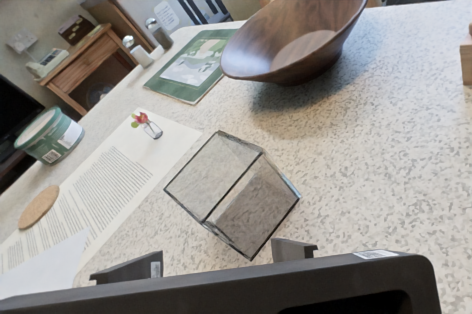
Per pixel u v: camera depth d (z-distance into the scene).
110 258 0.394
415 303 0.068
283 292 0.064
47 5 1.934
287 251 0.126
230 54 0.464
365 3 0.349
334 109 0.361
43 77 1.703
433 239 0.222
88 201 0.521
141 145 0.554
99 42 1.833
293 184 0.320
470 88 0.286
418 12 0.399
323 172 0.311
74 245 0.455
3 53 1.865
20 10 1.860
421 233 0.228
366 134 0.314
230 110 0.477
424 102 0.303
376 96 0.341
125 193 0.477
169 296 0.060
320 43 0.446
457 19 0.354
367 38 0.418
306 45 0.462
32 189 0.694
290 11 0.488
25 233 0.566
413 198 0.248
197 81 0.598
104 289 0.067
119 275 0.092
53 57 1.776
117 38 1.888
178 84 0.638
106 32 1.841
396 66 0.355
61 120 0.708
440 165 0.254
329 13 0.453
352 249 0.247
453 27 0.349
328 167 0.312
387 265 0.069
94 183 0.553
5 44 1.859
